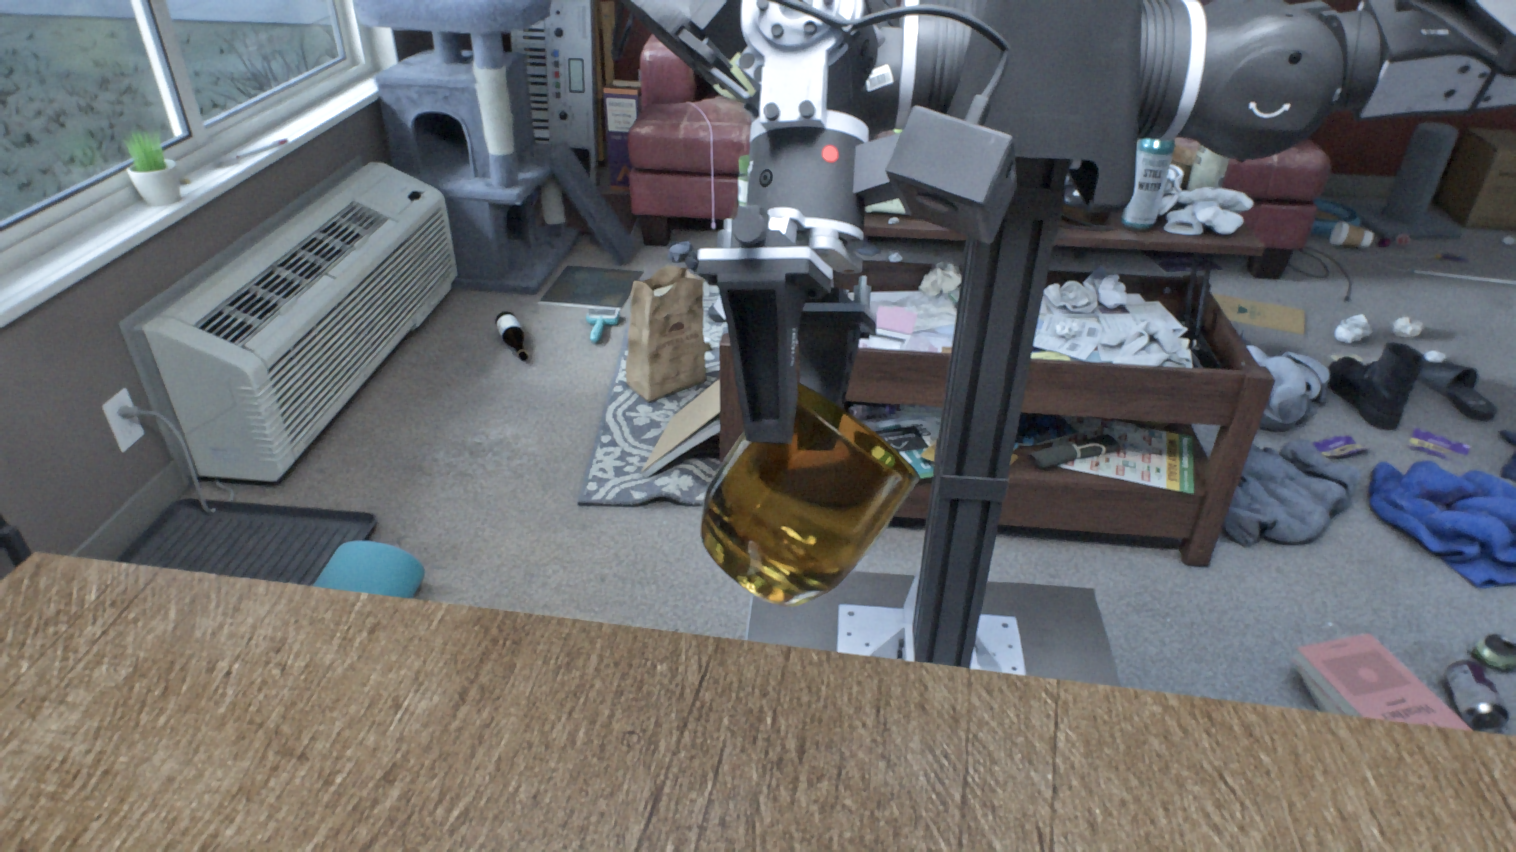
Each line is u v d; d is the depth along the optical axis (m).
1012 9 0.642
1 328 1.675
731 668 0.705
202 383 2.014
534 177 2.973
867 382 1.845
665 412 2.452
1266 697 1.704
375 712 0.668
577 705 0.675
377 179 2.754
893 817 0.604
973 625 0.994
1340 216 3.619
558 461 2.278
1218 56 0.658
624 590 1.913
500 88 2.718
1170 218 1.913
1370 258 3.347
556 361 2.677
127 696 0.677
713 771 0.631
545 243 3.295
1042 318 2.028
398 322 2.682
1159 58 0.664
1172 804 0.614
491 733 0.654
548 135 3.760
